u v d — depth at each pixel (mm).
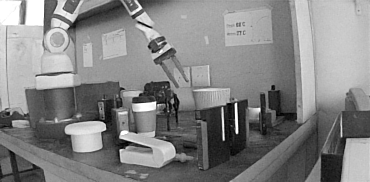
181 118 1027
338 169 286
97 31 1615
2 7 2447
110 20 1533
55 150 614
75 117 792
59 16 779
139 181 413
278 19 967
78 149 592
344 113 570
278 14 964
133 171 457
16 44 1541
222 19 1107
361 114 545
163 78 1323
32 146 674
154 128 719
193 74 1205
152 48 891
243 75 1074
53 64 759
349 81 875
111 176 456
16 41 1540
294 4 729
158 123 946
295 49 742
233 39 1084
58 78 757
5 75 1483
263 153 509
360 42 835
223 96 723
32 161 693
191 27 1202
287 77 967
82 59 1734
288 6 938
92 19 1641
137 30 1405
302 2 816
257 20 1015
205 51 1170
